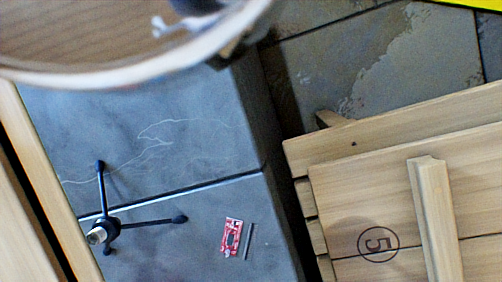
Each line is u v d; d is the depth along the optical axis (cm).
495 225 30.5
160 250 33.2
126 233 33.4
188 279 33.6
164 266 33.7
